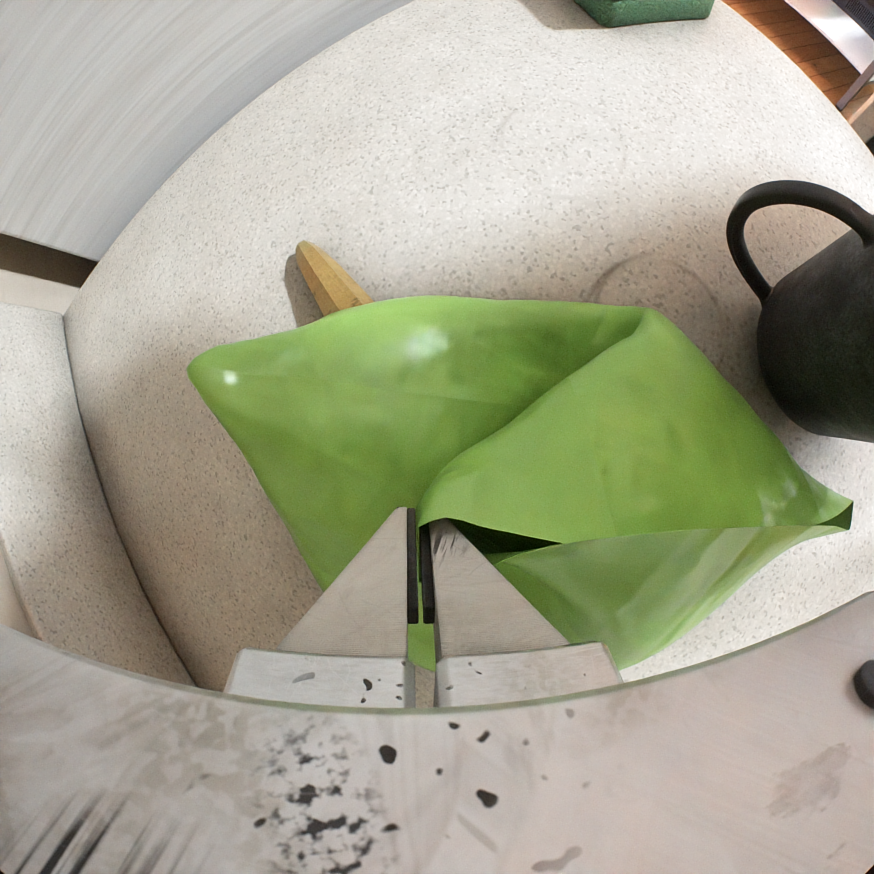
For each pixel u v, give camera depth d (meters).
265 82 0.228
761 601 0.151
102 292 0.252
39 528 0.185
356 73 0.194
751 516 0.097
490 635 0.055
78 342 0.262
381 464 0.138
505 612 0.060
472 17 0.174
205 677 0.235
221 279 0.217
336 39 0.218
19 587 0.153
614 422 0.111
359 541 0.144
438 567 0.072
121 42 0.125
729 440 0.111
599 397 0.117
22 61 0.085
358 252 0.195
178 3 0.124
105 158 0.200
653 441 0.107
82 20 0.092
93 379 0.254
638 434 0.108
